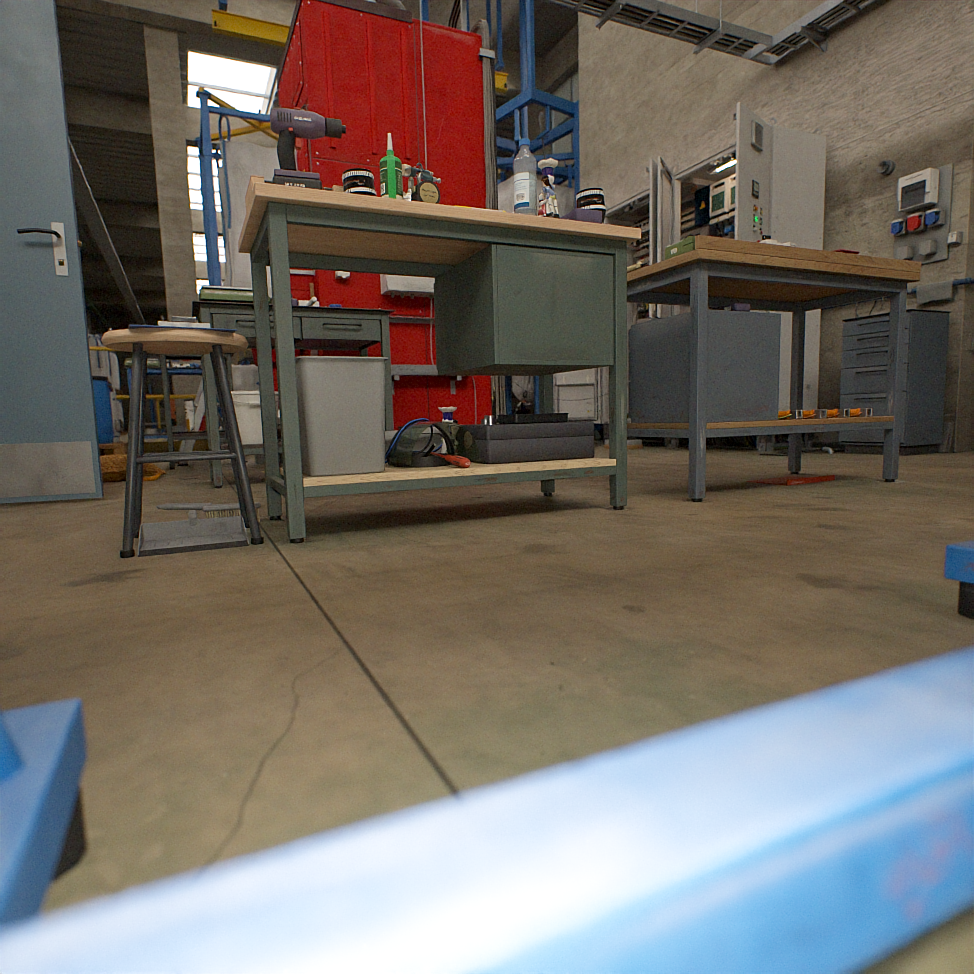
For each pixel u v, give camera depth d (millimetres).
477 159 4010
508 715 650
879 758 221
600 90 6980
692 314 2080
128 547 1485
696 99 5740
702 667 759
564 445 2003
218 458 1574
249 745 604
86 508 2406
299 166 3892
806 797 200
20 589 1215
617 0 4136
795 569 1209
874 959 352
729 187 5058
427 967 142
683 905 169
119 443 6054
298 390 1660
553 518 1882
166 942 150
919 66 4040
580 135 7376
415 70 3800
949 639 828
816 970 196
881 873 205
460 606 1030
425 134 3843
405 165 2023
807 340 4662
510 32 9645
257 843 463
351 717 655
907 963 349
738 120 4003
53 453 2582
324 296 3700
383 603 1058
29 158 2458
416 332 3951
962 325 3930
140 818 496
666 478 2929
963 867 226
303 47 3586
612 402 1980
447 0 8867
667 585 1122
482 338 1848
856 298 2638
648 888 165
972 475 2716
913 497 2114
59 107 2474
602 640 858
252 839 467
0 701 717
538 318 1831
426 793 519
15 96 2424
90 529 1908
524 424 1939
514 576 1213
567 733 610
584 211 1857
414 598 1083
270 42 7618
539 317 1832
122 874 434
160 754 592
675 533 1599
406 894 163
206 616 1013
